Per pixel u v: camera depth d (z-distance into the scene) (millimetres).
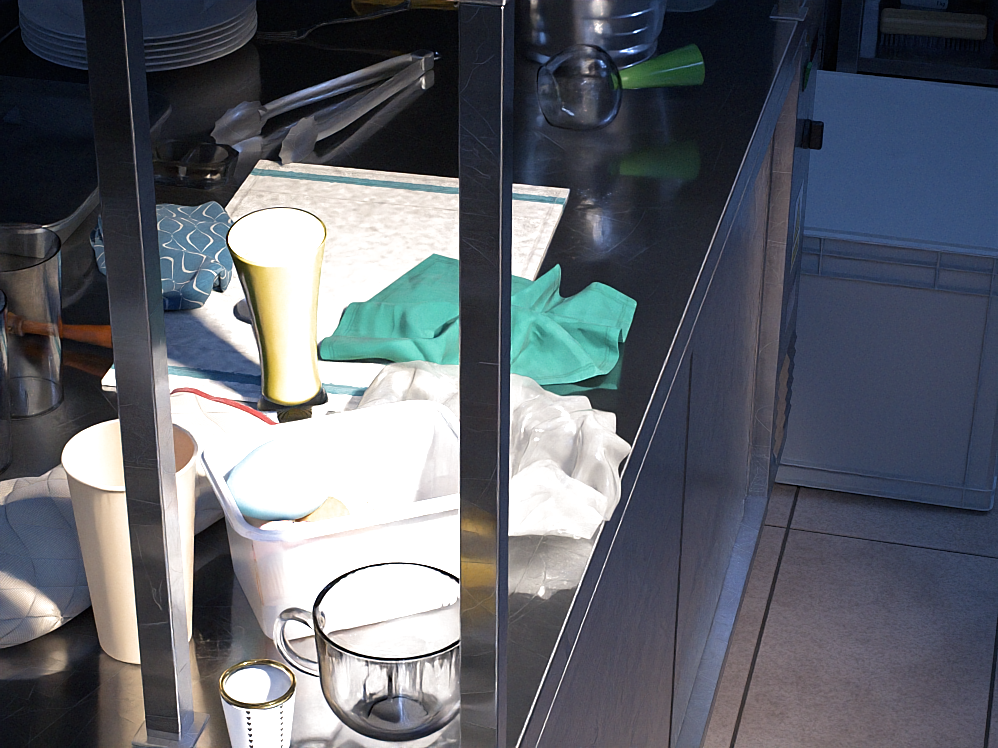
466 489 1337
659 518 2044
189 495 1518
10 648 1580
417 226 2147
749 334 2795
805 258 3216
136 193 1294
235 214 2166
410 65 2447
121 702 1530
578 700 1730
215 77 2469
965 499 3342
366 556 1572
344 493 1680
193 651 1579
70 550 1621
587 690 1767
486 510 1341
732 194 2230
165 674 1464
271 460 1596
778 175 2822
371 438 1671
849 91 3626
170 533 1417
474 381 1299
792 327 3091
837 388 3305
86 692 1539
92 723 1510
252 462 1601
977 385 3233
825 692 2971
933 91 3629
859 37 4272
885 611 3128
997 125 3515
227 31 2466
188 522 1528
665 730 2293
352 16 2630
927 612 3127
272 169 2255
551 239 2136
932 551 3255
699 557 2581
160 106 2289
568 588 1648
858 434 3333
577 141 2331
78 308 2011
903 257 3178
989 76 4249
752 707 2943
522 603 1632
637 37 2477
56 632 1597
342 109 2397
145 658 1462
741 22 2624
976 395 3241
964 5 4530
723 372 2577
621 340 1950
